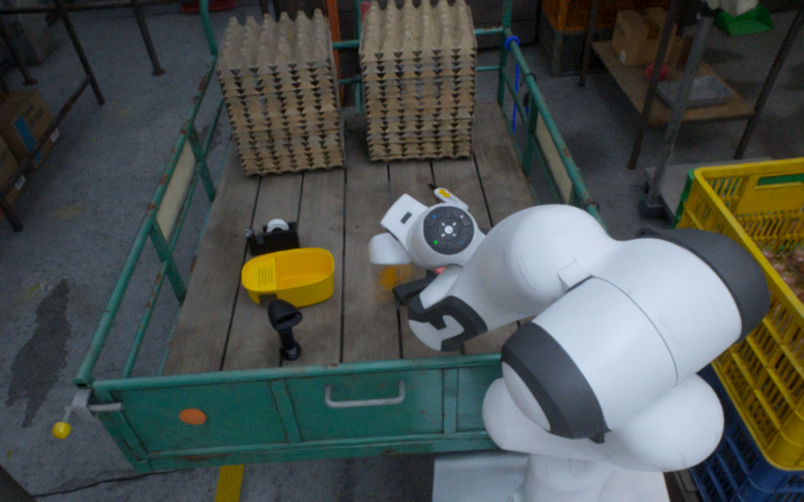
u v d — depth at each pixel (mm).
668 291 461
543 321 492
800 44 3422
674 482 1547
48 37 4340
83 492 1774
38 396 2052
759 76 3224
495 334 1272
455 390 990
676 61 2939
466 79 1595
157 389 983
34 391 2070
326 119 1670
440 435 1082
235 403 1014
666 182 2455
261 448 1098
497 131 1876
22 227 2781
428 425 1069
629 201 2555
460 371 965
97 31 4614
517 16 3617
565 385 458
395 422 1061
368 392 1000
